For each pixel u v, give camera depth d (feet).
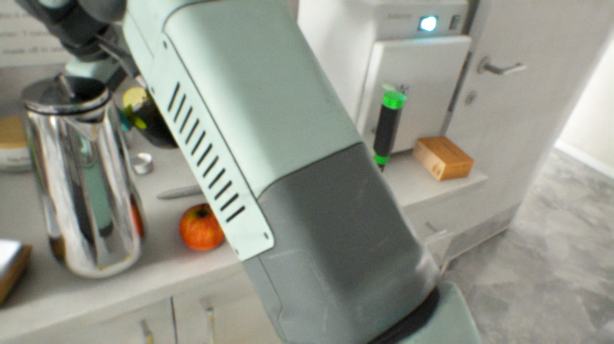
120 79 1.939
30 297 1.766
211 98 0.627
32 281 1.831
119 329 2.004
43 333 1.690
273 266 0.662
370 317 0.600
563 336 5.628
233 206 0.689
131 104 2.223
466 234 6.299
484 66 3.909
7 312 1.696
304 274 0.607
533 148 5.967
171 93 0.710
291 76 0.689
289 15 0.732
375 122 2.744
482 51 3.811
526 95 4.867
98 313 1.786
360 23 2.503
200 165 0.734
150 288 1.880
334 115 0.706
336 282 0.605
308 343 0.631
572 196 8.576
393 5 2.397
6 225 2.077
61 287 1.825
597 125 9.476
